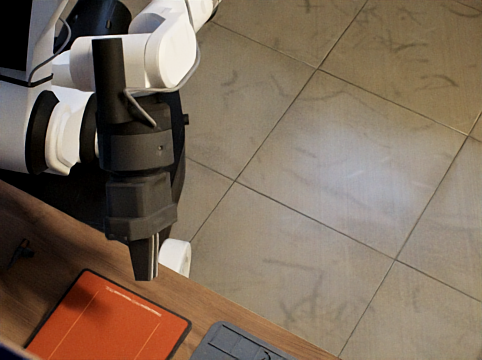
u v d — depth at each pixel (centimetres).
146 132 121.3
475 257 231.2
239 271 227.3
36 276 138.5
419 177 243.6
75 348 131.4
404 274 228.1
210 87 257.9
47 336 132.3
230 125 251.0
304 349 133.4
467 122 253.7
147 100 122.1
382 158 246.5
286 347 133.5
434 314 222.5
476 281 227.6
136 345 131.9
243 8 274.2
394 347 217.6
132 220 121.3
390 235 233.9
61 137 174.6
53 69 217.3
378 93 258.3
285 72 261.5
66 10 271.9
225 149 246.7
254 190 240.3
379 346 217.7
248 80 259.6
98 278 137.5
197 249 230.3
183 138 226.7
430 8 276.2
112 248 141.4
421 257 230.8
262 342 133.5
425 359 216.2
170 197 129.0
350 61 264.3
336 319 221.0
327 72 262.0
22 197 145.9
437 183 242.7
